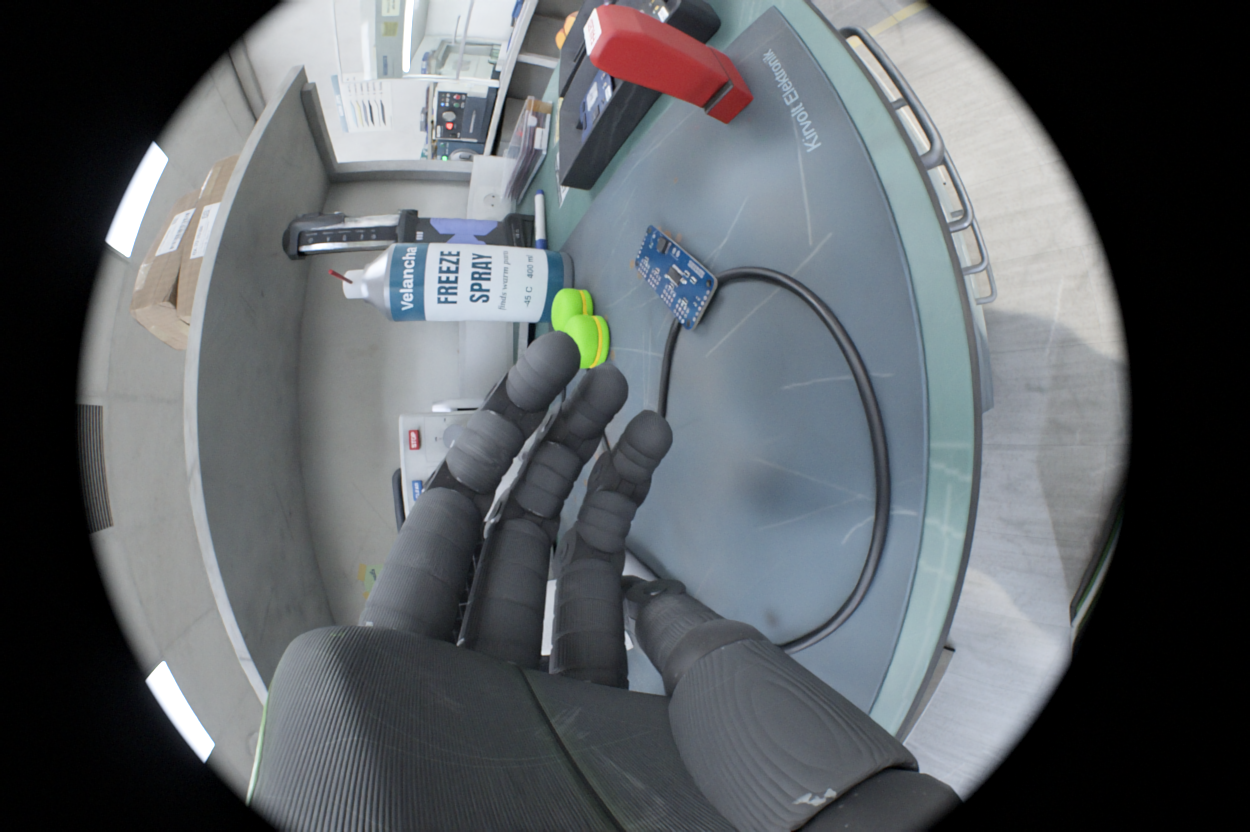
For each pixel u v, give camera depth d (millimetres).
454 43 781
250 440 285
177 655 482
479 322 525
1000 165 242
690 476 146
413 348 528
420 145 1920
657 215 155
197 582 847
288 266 356
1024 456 319
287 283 363
